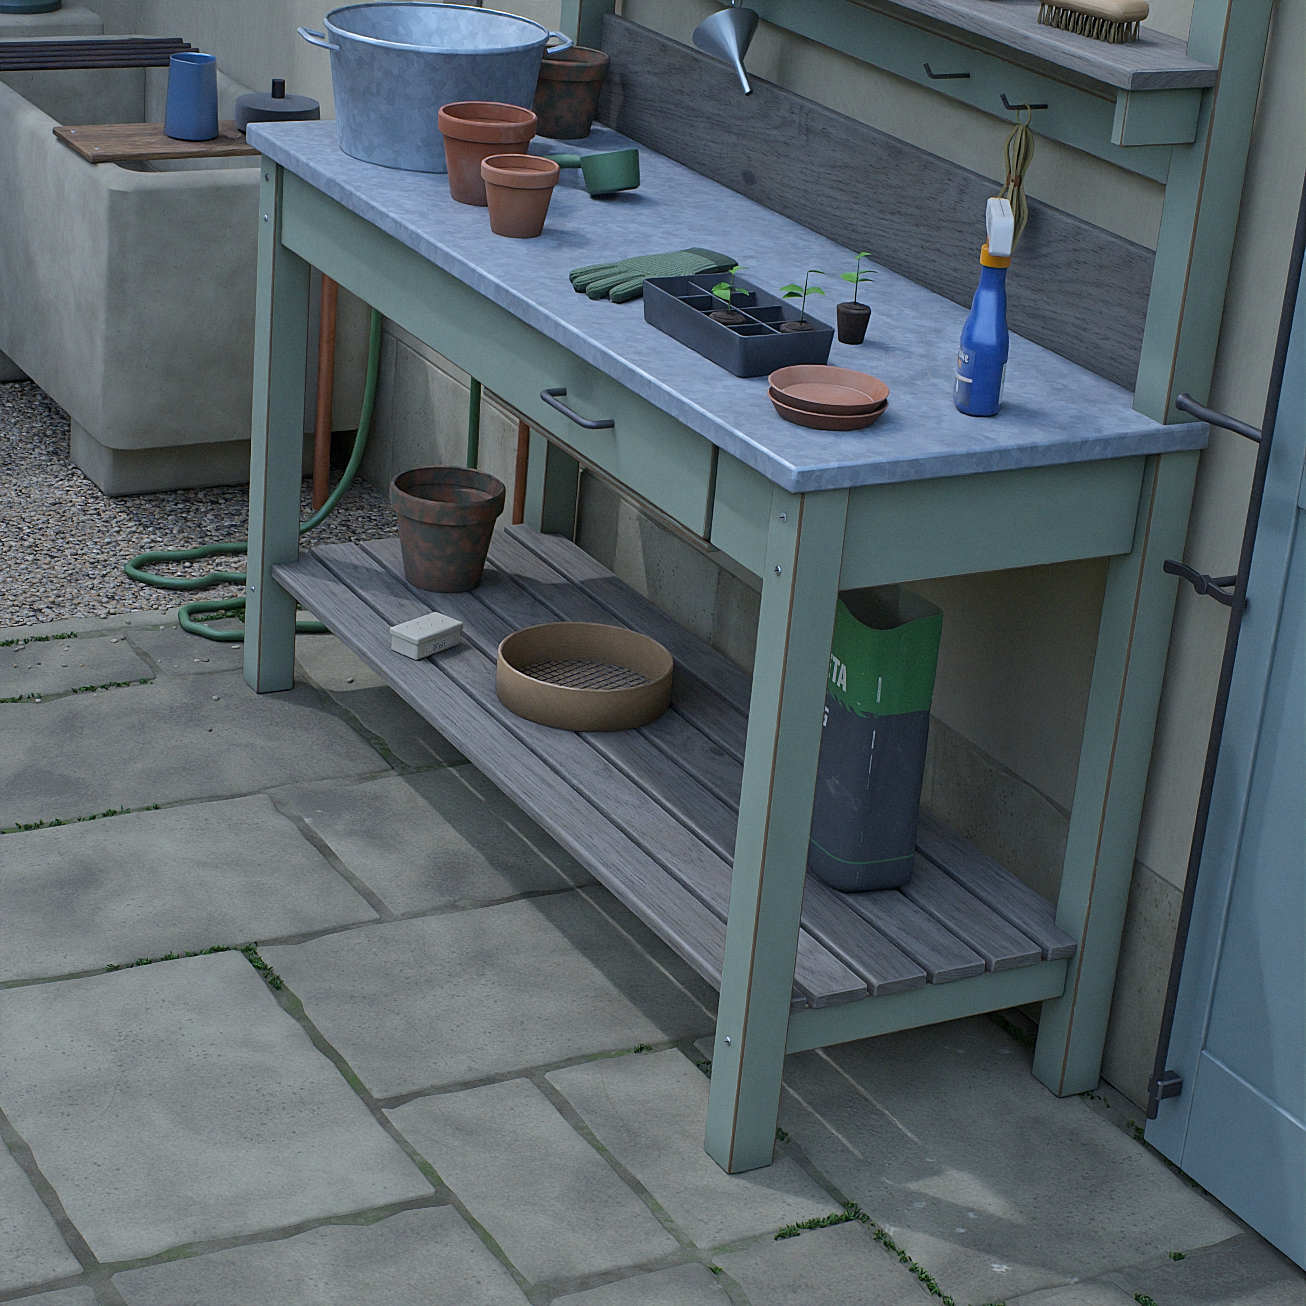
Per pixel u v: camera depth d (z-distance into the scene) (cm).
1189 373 332.8
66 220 517.2
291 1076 356.9
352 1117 349.7
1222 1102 343.1
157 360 510.4
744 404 328.4
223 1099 351.0
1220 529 340.7
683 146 426.3
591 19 441.8
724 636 440.9
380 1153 343.2
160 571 500.9
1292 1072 332.7
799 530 314.9
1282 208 325.3
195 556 505.5
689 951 349.8
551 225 391.0
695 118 422.5
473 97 406.8
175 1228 326.2
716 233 394.2
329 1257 323.7
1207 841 339.8
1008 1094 367.0
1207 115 321.3
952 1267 331.6
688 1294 322.8
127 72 598.3
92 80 595.4
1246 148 324.6
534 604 444.1
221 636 474.3
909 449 318.8
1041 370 349.4
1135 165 339.2
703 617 445.8
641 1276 325.2
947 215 371.9
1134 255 340.9
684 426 334.0
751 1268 328.4
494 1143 347.2
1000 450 322.5
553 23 465.8
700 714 412.1
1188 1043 347.2
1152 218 344.7
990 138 370.1
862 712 356.3
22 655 464.0
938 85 370.7
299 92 555.6
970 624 386.2
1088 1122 362.5
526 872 410.8
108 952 380.9
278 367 438.5
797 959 349.7
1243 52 319.5
